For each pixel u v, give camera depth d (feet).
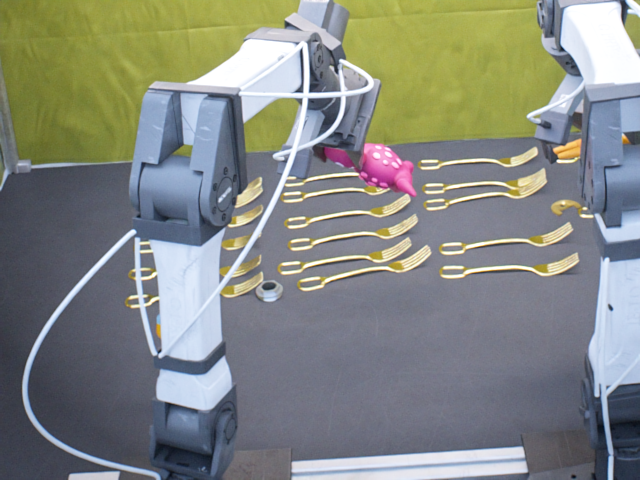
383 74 6.959
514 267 5.877
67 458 4.858
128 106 6.995
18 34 6.820
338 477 4.504
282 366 5.327
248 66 4.283
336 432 4.922
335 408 5.056
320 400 5.108
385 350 5.391
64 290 5.946
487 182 6.623
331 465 4.564
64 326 5.676
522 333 5.445
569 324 5.485
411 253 6.083
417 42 6.899
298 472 4.551
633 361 4.089
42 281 6.027
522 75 6.974
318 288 5.852
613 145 3.785
